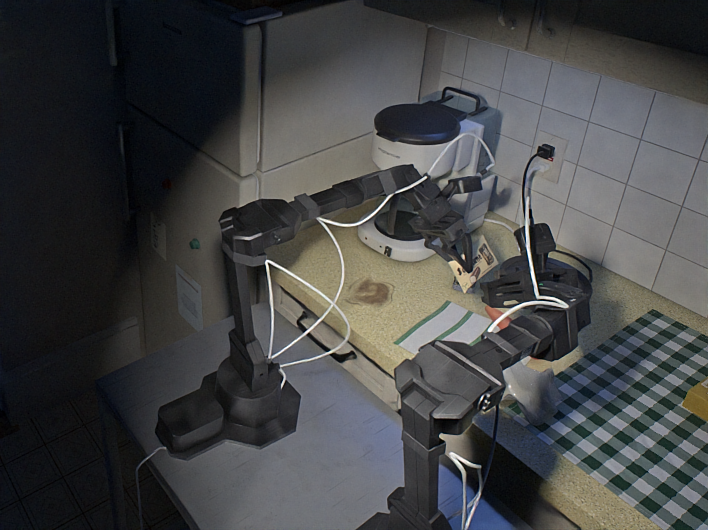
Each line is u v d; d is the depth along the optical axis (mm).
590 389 1286
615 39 1129
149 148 2053
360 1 1624
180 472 1280
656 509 1076
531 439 1202
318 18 1578
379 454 1287
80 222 2258
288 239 1178
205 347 1557
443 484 1225
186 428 1300
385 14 1685
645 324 1422
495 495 1309
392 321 1478
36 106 2011
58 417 2460
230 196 1725
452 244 1251
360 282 1597
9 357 2329
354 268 1643
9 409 2394
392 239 1663
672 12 1054
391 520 1055
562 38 1203
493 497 1197
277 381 1350
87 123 2123
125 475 2236
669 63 1070
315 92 1668
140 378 1489
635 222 1496
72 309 2388
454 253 1253
